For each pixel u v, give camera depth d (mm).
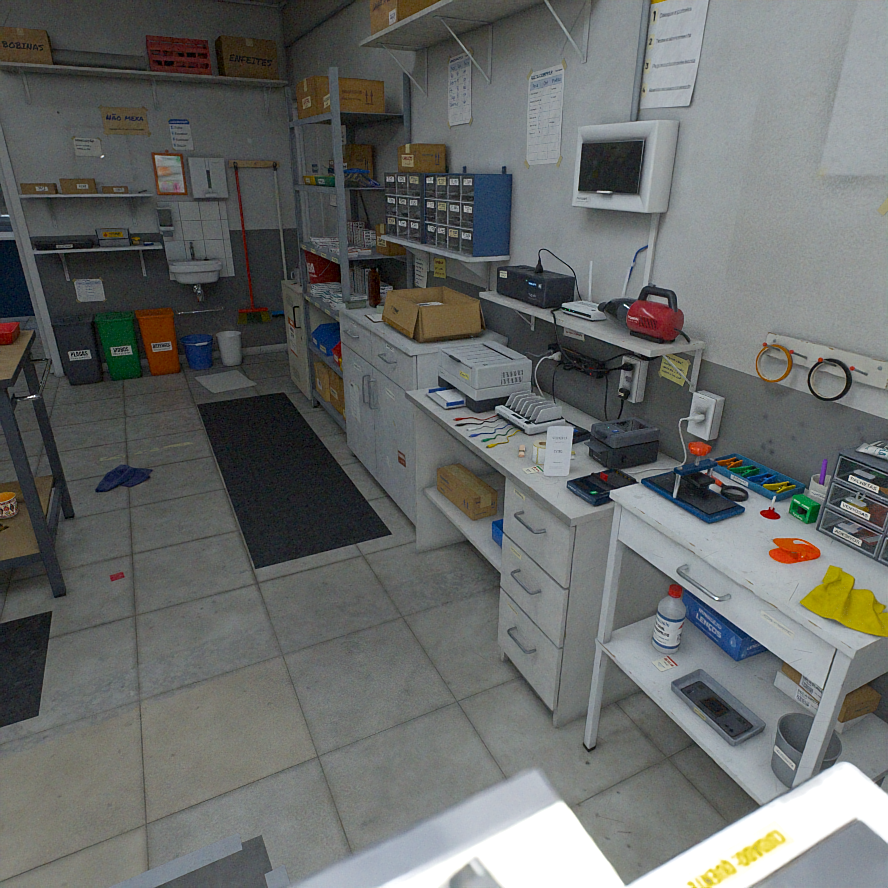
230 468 3454
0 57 3940
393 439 2820
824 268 1369
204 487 3254
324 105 3159
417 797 1658
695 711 1423
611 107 1857
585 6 1875
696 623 1694
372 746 1803
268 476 3366
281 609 2359
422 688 2006
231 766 1739
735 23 1457
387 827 1582
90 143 4501
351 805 1635
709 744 1349
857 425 1364
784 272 1455
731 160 1528
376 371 2868
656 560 1387
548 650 1786
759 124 1447
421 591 2467
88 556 2670
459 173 2587
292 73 4780
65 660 2107
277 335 5619
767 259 1488
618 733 1851
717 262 1616
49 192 4316
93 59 4189
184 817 1602
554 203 2179
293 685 2014
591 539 1625
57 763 1744
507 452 1905
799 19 1325
